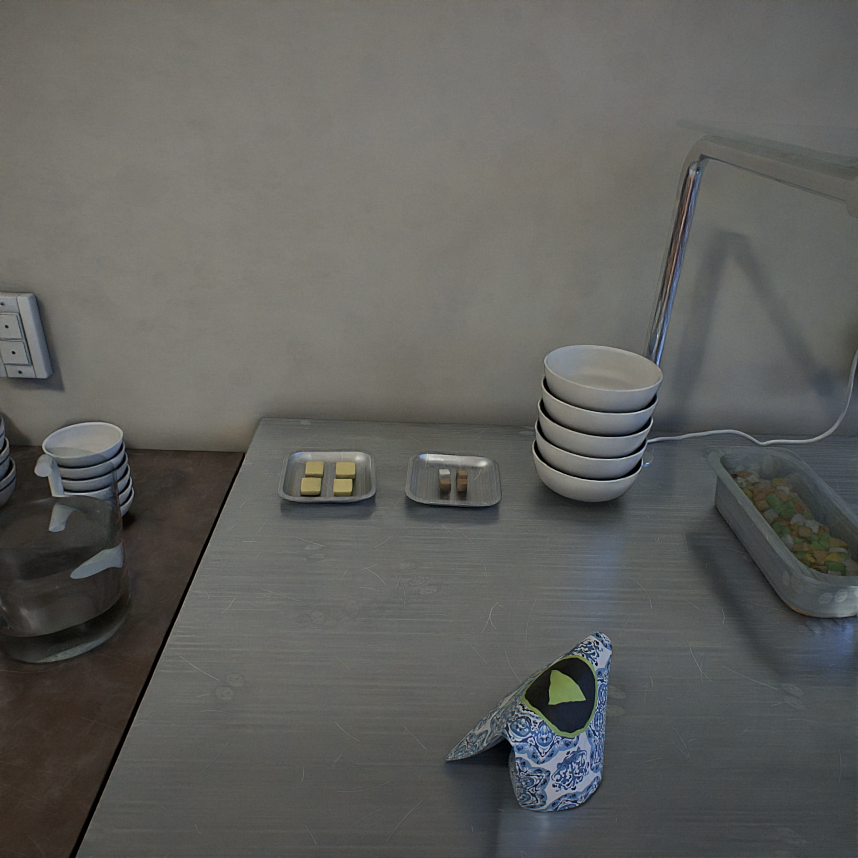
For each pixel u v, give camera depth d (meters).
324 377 1.006
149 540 0.858
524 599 0.708
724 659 0.648
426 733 0.561
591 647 0.541
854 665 0.649
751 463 0.876
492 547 0.781
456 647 0.645
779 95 0.838
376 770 0.530
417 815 0.500
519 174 0.876
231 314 0.957
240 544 0.765
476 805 0.509
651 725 0.579
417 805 0.507
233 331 0.969
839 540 0.739
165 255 0.916
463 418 1.043
